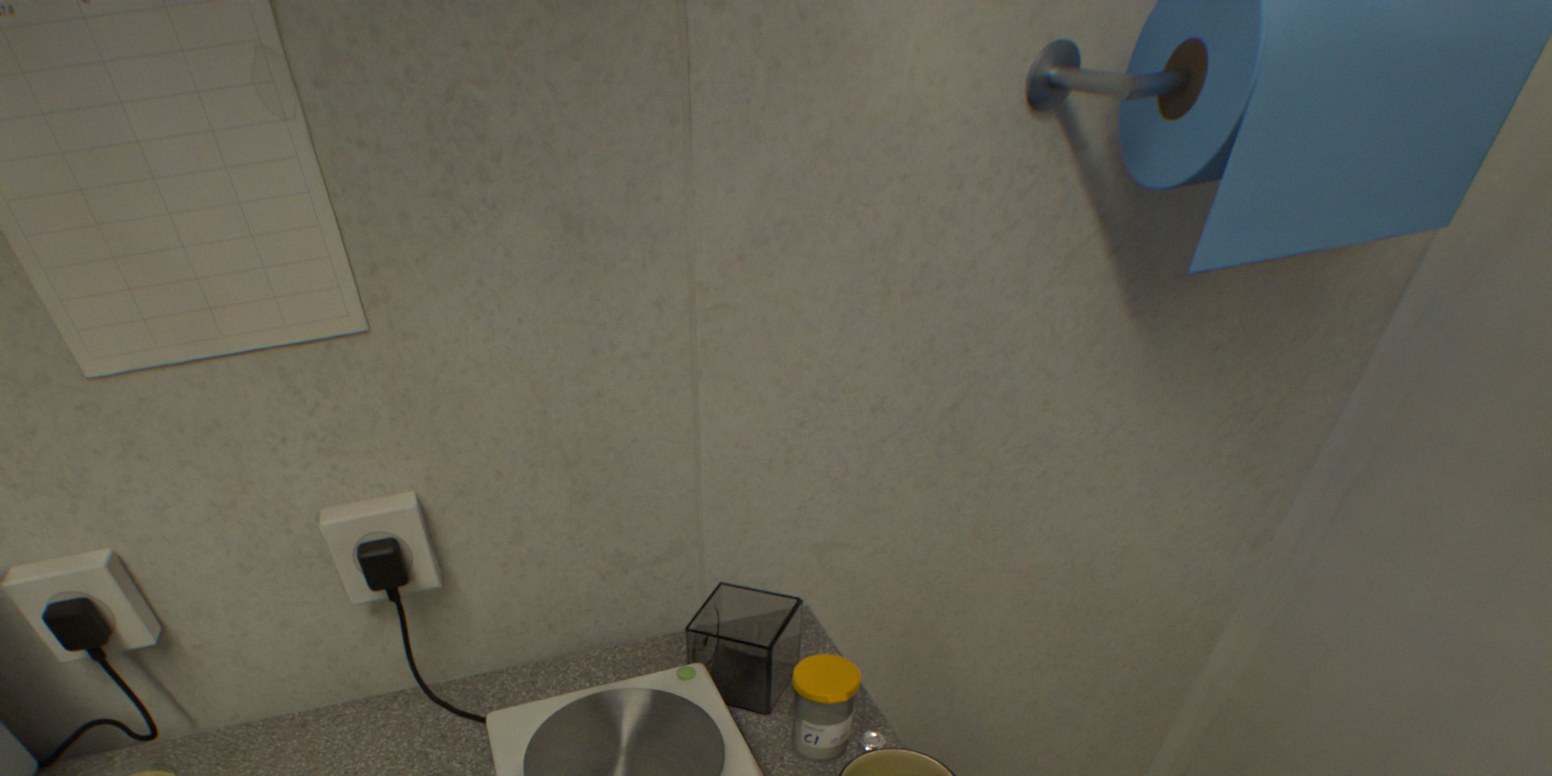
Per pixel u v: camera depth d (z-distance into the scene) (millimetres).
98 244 538
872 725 688
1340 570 930
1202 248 548
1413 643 871
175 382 607
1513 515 759
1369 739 941
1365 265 749
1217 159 524
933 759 568
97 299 559
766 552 827
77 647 680
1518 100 673
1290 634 1010
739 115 567
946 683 1024
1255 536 962
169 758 746
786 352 690
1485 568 790
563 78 533
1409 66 497
